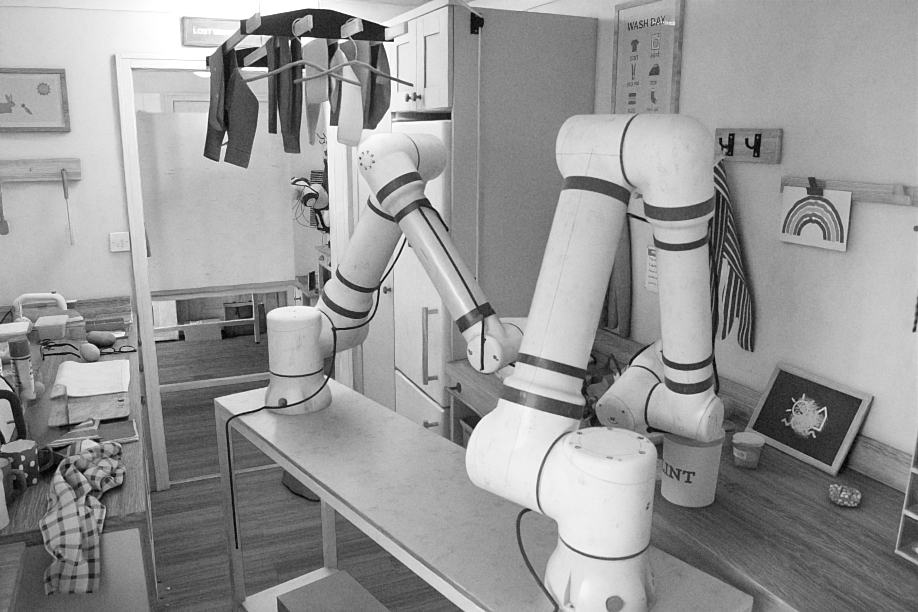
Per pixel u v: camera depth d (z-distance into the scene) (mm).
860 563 1385
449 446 1876
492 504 1580
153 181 4097
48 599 1533
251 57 2432
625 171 1303
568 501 1197
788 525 1530
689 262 1330
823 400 1847
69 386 2305
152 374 3414
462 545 1419
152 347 3387
